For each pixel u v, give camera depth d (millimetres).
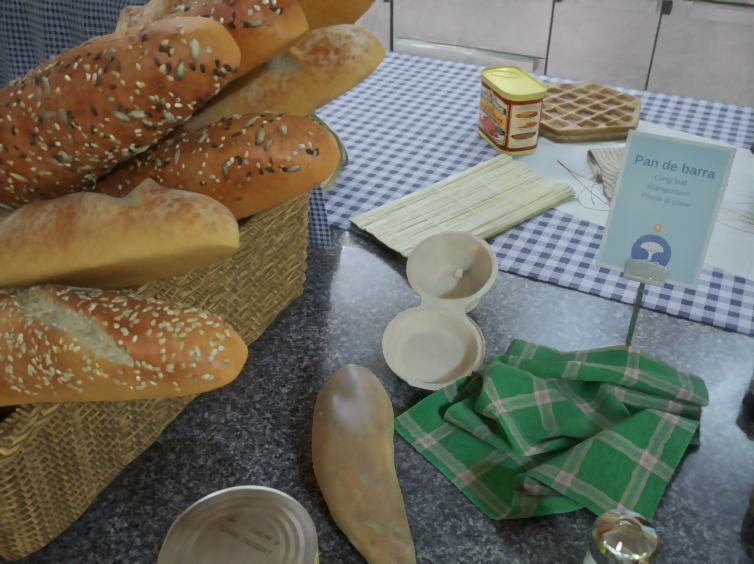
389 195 850
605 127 958
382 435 484
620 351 591
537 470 503
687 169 527
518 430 529
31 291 395
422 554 464
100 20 668
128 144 364
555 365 570
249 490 381
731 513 488
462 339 615
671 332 643
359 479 455
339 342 635
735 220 797
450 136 983
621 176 547
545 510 480
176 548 353
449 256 677
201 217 325
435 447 535
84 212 359
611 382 585
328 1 478
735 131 990
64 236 365
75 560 462
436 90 1123
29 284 402
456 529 479
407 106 1071
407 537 437
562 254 745
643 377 560
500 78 932
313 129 372
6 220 401
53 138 371
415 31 2372
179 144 409
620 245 557
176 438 546
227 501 375
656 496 492
